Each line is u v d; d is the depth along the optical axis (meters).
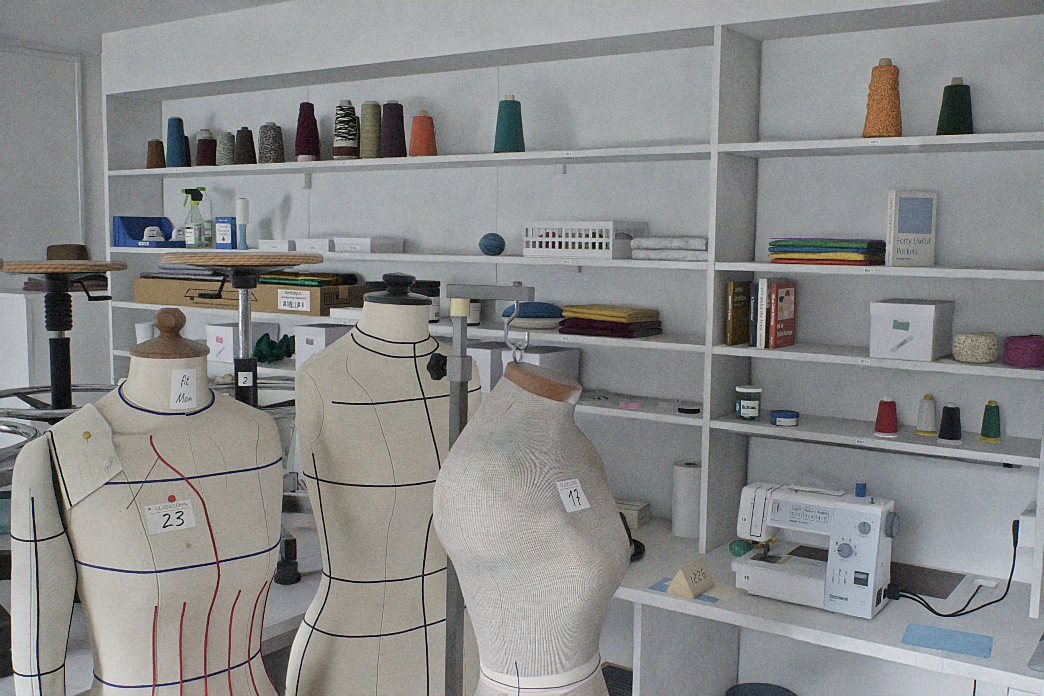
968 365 2.730
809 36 3.185
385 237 4.223
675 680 3.095
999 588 2.911
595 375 3.715
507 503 1.279
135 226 4.889
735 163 3.188
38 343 4.573
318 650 1.744
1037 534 2.665
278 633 1.906
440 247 4.066
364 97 4.227
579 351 3.719
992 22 2.890
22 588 1.357
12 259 4.925
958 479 3.042
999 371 2.688
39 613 1.361
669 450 3.572
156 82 4.514
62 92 5.072
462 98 3.949
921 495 3.106
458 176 3.989
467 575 1.334
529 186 3.809
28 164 4.956
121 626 1.389
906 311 2.829
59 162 5.086
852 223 3.158
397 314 1.772
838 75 3.145
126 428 1.407
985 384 2.979
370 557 1.739
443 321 3.915
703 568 2.888
